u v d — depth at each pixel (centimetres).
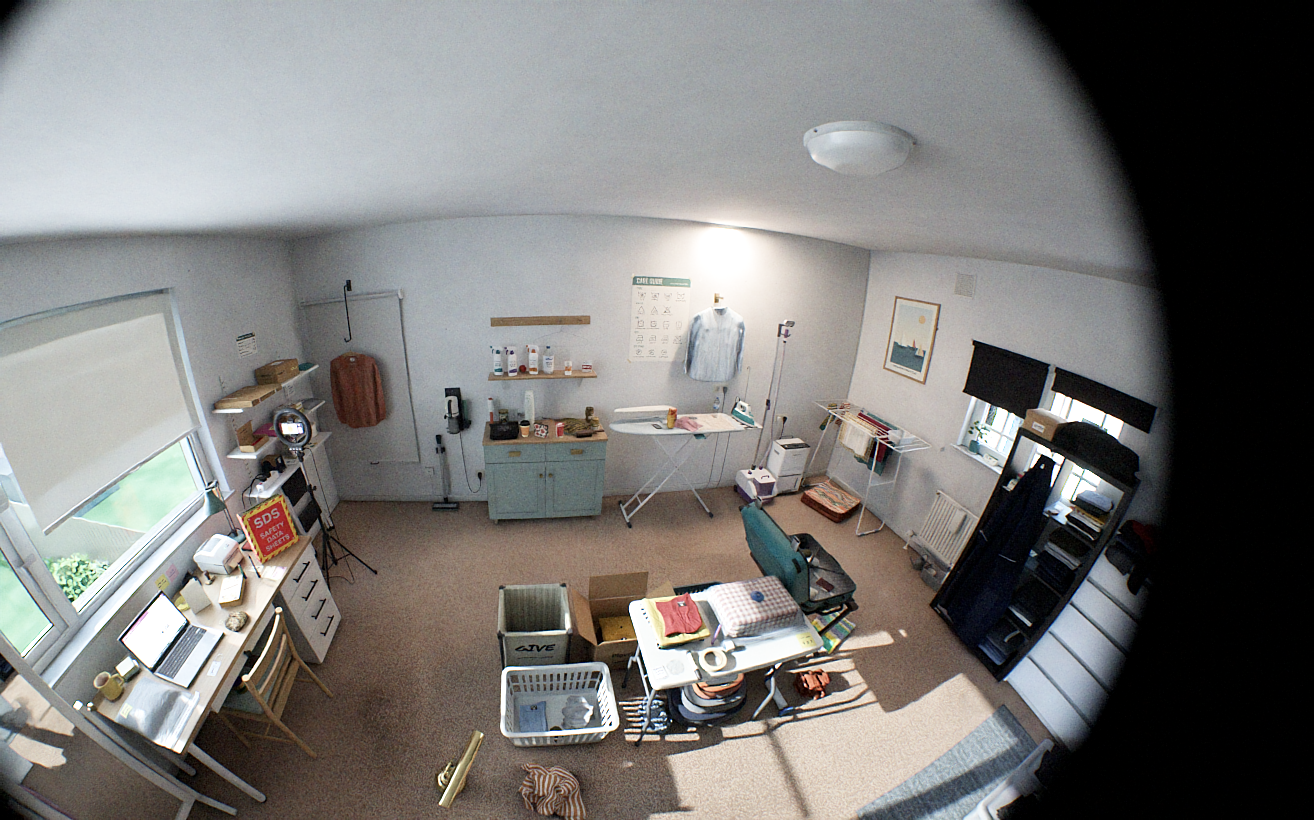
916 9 17.9
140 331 133.7
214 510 145.4
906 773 84.8
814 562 174.2
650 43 45.2
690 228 266.3
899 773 86.6
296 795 109.3
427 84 60.4
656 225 266.1
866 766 97.9
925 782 75.3
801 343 300.7
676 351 303.5
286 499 253.7
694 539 285.8
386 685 175.9
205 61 33.9
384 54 46.8
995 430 161.3
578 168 133.3
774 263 274.7
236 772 111.3
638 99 68.4
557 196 192.8
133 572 123.8
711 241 269.7
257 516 163.6
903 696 122.8
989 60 17.8
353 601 234.0
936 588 179.1
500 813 113.9
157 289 142.9
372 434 323.4
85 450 102.3
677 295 286.3
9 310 63.6
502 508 308.0
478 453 335.4
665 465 314.5
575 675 167.6
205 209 117.6
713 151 98.5
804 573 136.3
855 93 43.9
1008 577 107.8
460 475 343.5
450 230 266.5
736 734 136.8
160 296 144.9
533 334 297.5
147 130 45.7
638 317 292.9
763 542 159.2
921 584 190.4
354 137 83.7
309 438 203.6
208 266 176.5
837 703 135.4
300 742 123.5
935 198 83.6
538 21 41.1
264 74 43.5
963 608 135.5
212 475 193.8
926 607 170.8
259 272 228.2
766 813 95.7
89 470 103.6
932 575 184.7
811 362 307.5
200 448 184.9
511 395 315.9
